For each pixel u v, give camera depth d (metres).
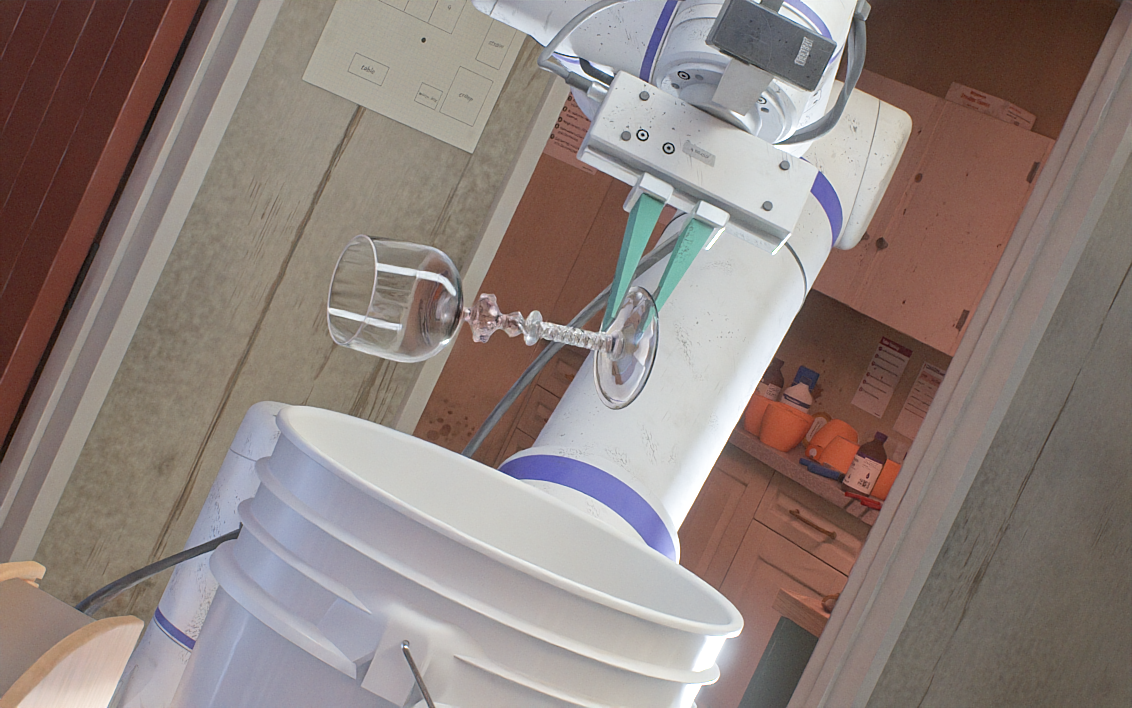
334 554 1.504
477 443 2.011
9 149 3.611
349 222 3.496
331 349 3.542
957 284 7.309
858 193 2.320
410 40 3.457
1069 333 4.253
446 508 1.757
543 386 8.079
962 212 7.376
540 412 8.054
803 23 1.651
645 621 1.505
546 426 2.110
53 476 3.368
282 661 1.514
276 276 3.464
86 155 3.439
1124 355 4.334
